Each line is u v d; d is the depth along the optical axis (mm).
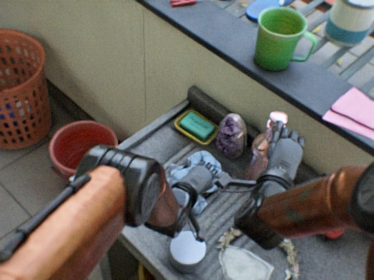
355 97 1041
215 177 1012
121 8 1386
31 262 397
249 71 1104
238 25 1211
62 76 2060
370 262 410
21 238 416
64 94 2162
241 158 1238
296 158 793
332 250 1079
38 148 2083
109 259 1461
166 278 998
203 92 1310
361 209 443
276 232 646
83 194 487
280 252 1066
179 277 1012
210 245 1065
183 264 978
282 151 792
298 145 804
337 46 2668
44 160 2042
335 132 1013
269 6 1251
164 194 680
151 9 1256
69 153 1933
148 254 1029
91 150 561
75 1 1574
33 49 1979
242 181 778
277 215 621
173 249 994
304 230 592
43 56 1889
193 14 1230
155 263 1016
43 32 1930
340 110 1015
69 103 2168
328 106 1035
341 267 1054
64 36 1801
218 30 1192
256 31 1198
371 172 455
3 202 1895
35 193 1930
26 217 1856
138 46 1437
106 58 1645
